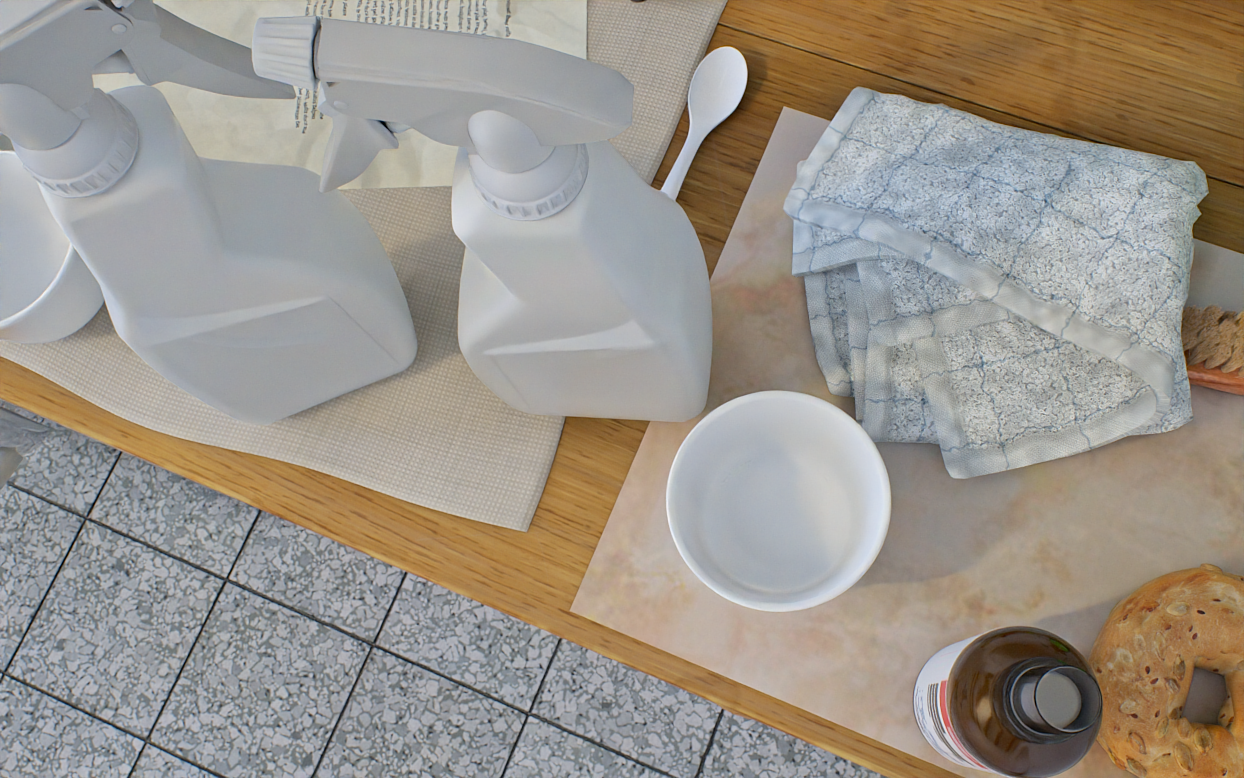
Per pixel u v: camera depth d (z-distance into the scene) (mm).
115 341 565
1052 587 493
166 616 1413
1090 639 486
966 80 560
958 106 557
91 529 1451
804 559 499
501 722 1343
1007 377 498
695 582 508
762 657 497
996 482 507
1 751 1388
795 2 580
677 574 510
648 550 514
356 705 1363
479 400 540
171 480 1458
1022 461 491
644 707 1332
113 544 1443
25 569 1445
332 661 1380
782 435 495
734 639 500
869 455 458
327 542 1419
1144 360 463
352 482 535
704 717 1323
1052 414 491
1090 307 487
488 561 520
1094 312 486
